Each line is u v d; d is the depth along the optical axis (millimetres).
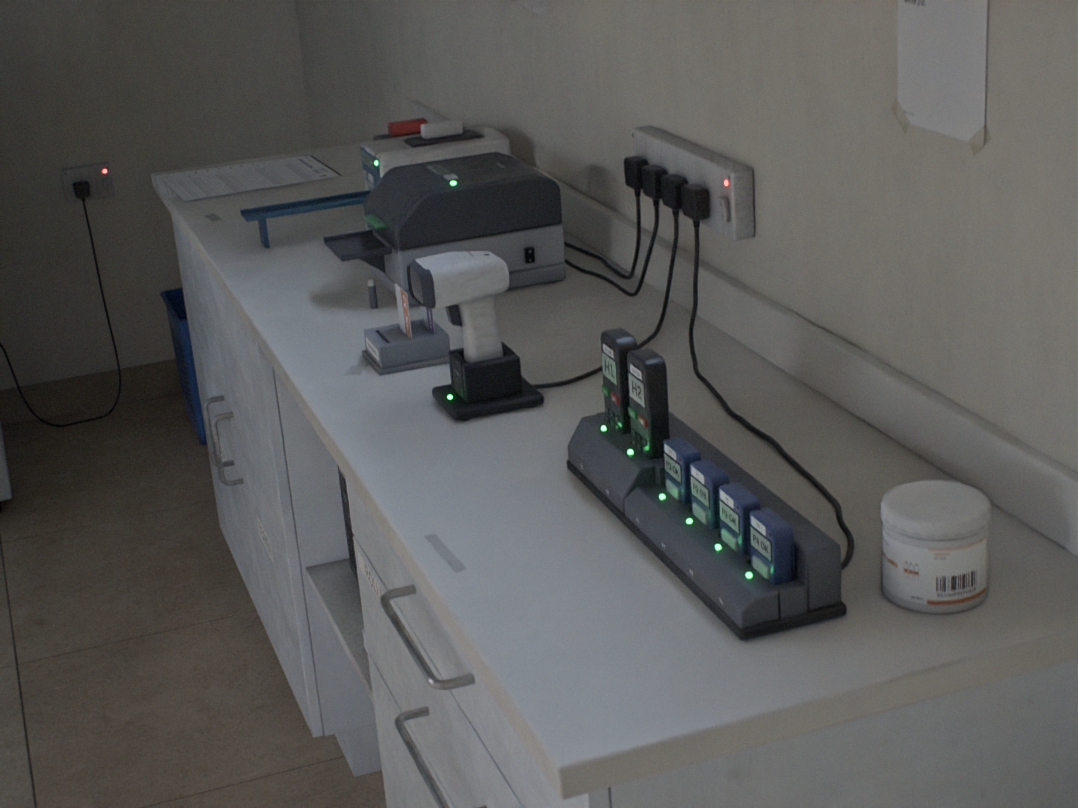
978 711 1360
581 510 1638
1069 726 1400
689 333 2049
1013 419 1556
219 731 2925
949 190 1585
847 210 1780
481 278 1847
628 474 1592
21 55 4162
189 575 3514
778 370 1963
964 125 1537
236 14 4309
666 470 1567
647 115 2251
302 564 2604
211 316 2946
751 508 1422
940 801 1377
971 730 1364
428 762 1823
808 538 1388
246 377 2653
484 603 1471
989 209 1528
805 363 1902
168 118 4335
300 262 2554
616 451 1627
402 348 2048
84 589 3488
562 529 1600
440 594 1494
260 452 2664
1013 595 1415
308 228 2744
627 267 2379
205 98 4351
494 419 1883
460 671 1585
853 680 1306
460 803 1700
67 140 4266
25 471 4127
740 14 1932
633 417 1615
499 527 1615
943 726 1352
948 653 1333
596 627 1415
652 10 2169
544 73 2613
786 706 1279
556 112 2594
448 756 1713
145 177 4363
